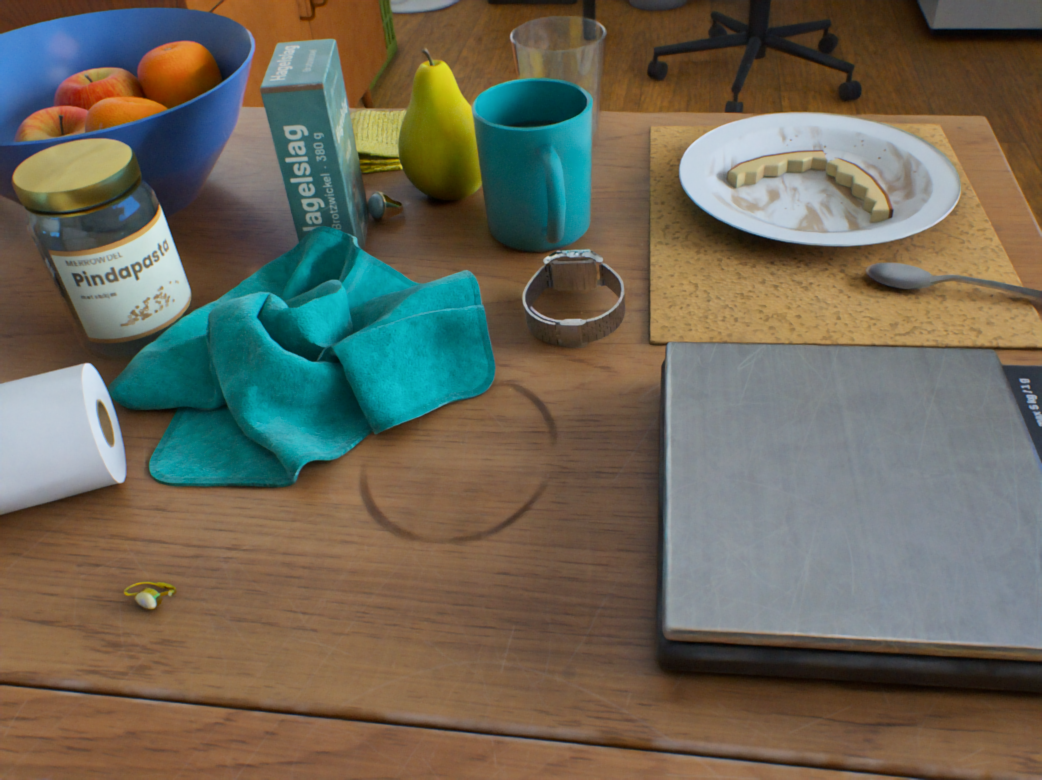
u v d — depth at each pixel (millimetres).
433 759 387
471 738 393
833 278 626
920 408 483
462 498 496
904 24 2949
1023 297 600
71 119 695
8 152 612
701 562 415
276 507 498
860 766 378
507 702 405
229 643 435
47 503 508
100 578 467
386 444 530
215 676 422
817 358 517
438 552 469
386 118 828
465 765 384
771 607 396
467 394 554
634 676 412
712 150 735
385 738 395
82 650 436
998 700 395
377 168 777
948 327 581
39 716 411
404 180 764
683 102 2598
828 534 424
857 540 420
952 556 411
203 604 452
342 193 630
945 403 485
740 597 400
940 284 615
